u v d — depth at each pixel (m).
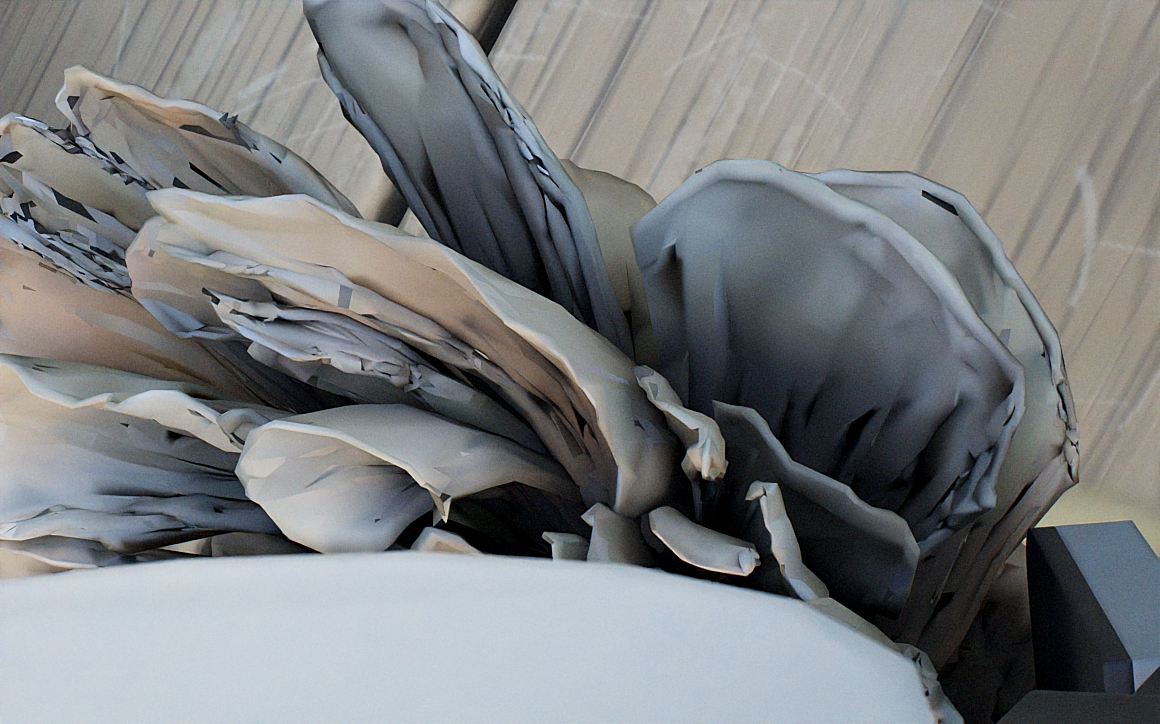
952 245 0.236
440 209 0.244
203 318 0.227
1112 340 0.332
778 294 0.217
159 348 0.260
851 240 0.212
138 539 0.247
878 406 0.217
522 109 0.233
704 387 0.224
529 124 0.232
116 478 0.247
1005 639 0.264
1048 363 0.235
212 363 0.258
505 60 0.389
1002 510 0.237
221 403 0.229
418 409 0.217
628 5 0.379
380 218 0.401
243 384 0.257
